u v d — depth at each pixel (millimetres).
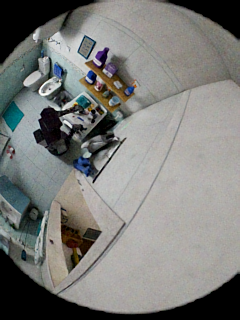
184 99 602
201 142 297
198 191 210
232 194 134
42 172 1585
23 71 557
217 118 291
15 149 1134
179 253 129
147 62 636
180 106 573
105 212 378
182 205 218
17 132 1140
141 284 91
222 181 173
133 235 240
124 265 166
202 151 274
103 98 1177
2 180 668
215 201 160
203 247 105
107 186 533
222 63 257
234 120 218
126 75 870
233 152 183
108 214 359
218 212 138
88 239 2085
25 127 1275
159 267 122
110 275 144
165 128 524
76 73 1077
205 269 54
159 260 140
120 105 1363
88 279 136
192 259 98
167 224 207
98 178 688
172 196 257
